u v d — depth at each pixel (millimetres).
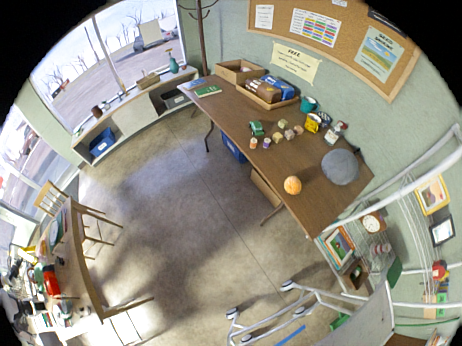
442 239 234
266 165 686
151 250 1305
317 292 934
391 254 753
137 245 1314
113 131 1607
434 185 250
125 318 1085
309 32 353
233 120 776
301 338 1071
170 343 1046
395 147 464
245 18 496
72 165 1464
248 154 703
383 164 601
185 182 1503
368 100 449
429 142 228
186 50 1165
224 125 762
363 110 523
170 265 1272
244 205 1437
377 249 684
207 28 812
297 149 721
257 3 286
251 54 847
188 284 1229
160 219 1391
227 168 1550
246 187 1490
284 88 736
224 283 1239
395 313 758
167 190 1478
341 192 656
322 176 678
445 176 192
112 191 1482
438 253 303
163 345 1032
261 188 1423
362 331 336
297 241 1344
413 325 409
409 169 417
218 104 826
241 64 968
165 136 1702
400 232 641
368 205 833
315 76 624
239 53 923
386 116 411
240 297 1205
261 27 516
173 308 1159
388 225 737
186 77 1584
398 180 540
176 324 1113
